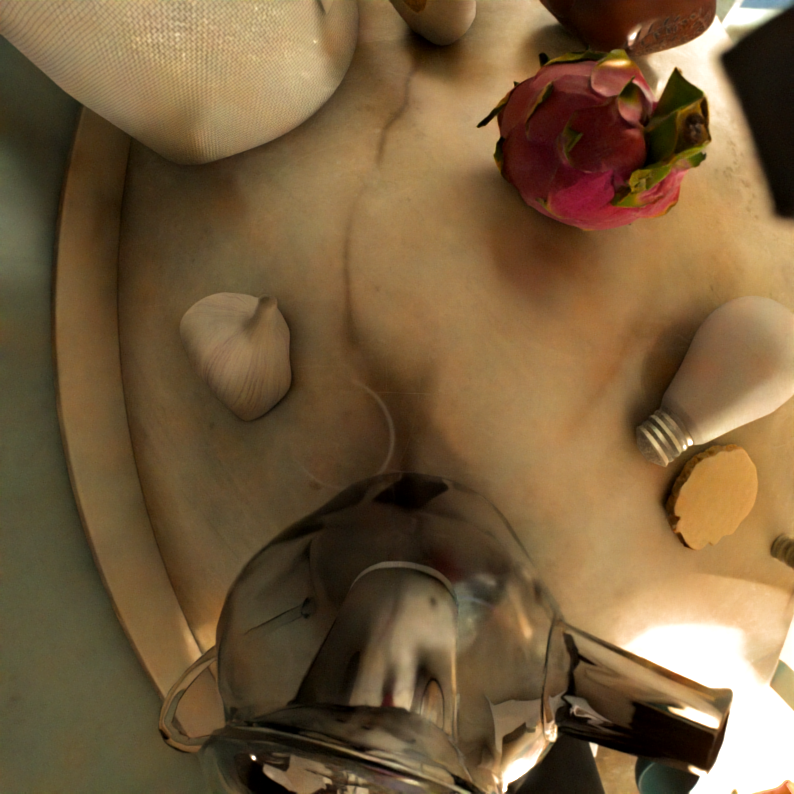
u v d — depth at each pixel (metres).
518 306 0.153
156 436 0.214
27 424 0.143
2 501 0.116
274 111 0.144
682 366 0.119
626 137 0.057
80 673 0.124
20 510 0.127
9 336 0.134
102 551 0.170
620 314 0.141
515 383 0.156
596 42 0.103
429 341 0.165
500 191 0.152
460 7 0.114
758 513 0.118
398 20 0.156
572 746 0.116
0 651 0.086
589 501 0.148
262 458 0.191
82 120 0.161
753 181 0.109
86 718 0.112
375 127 0.165
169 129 0.133
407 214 0.164
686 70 0.112
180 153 0.162
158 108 0.113
